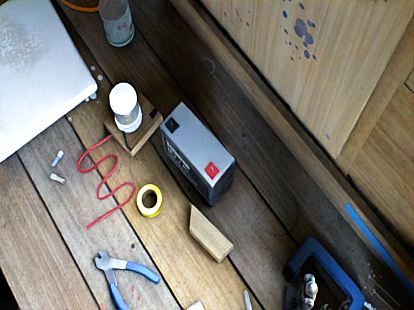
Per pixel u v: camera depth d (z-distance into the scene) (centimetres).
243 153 86.3
